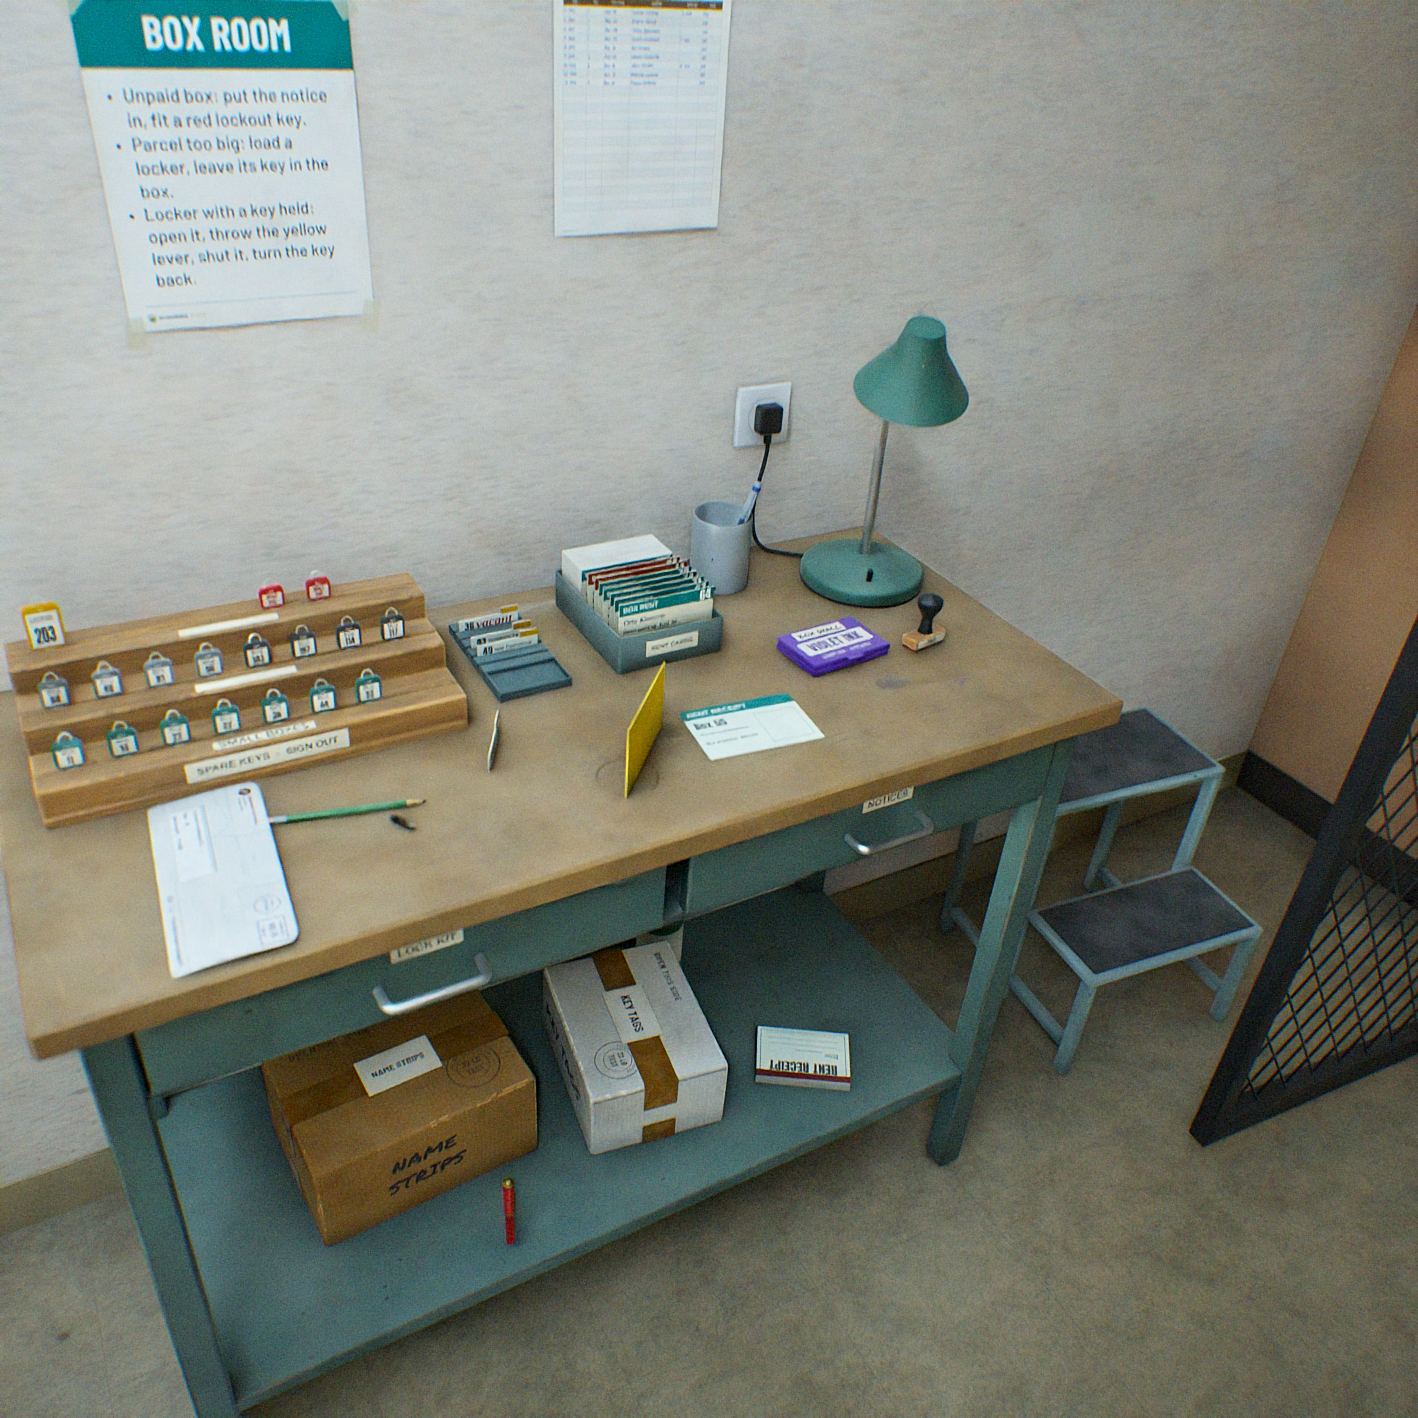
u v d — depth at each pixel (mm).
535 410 1510
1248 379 2161
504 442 1512
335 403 1384
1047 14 1579
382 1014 1165
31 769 1160
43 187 1143
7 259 1159
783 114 1470
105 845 1142
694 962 1995
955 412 1387
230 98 1178
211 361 1295
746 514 1604
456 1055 1618
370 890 1114
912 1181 1935
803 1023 1900
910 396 1366
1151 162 1793
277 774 1248
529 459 1541
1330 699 2637
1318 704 2666
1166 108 1755
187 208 1208
